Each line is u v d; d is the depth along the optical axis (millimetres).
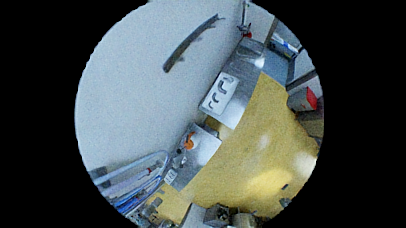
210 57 493
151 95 286
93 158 92
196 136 722
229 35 477
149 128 371
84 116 62
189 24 186
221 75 689
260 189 1085
